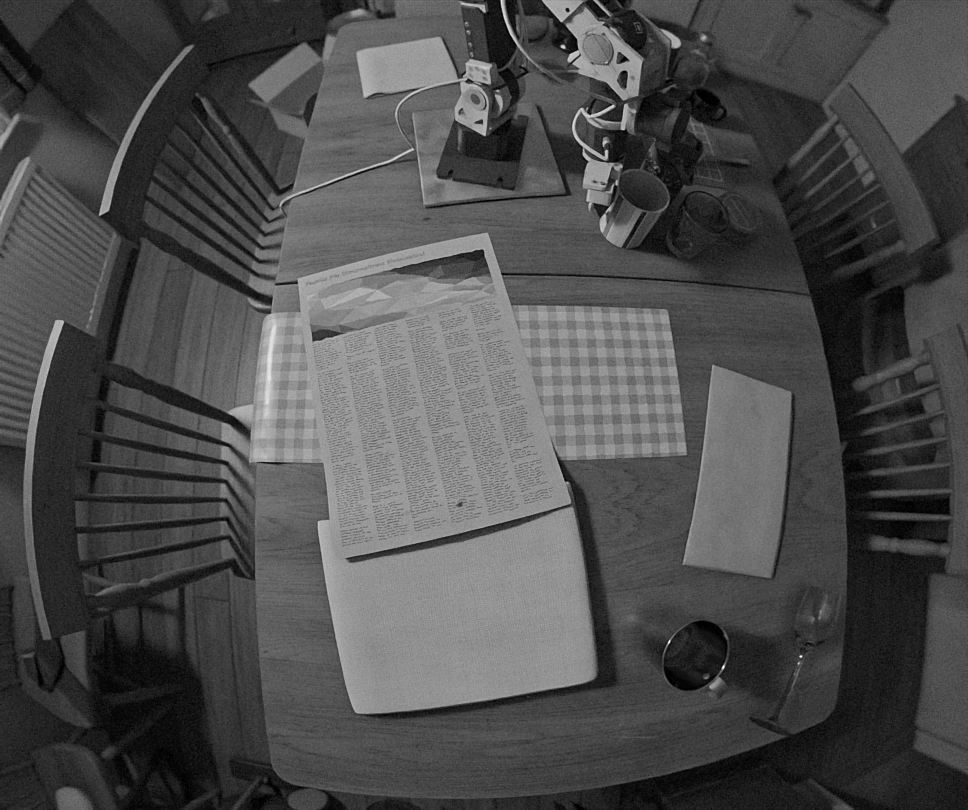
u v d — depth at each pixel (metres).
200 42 1.493
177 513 1.242
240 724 1.090
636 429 0.547
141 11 1.103
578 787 0.440
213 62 1.643
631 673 0.478
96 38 0.891
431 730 0.462
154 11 1.182
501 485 0.517
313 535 0.516
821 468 0.535
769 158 1.600
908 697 1.040
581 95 0.685
